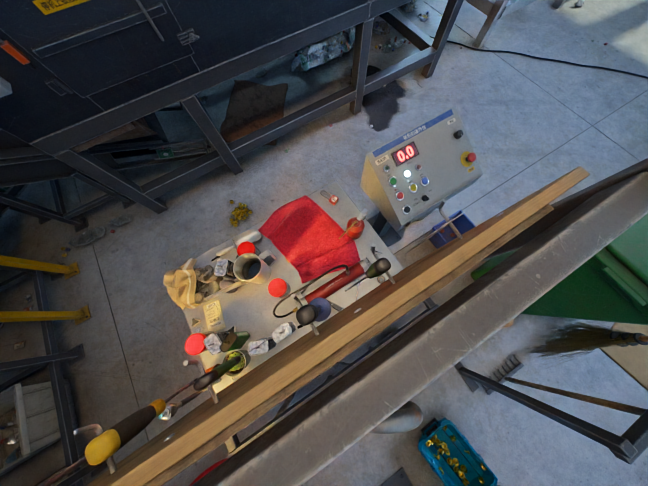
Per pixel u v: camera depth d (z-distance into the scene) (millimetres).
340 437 141
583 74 2444
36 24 869
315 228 1000
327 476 1372
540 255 176
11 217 2016
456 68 2519
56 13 873
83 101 1126
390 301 196
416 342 158
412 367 153
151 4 983
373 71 2531
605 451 1382
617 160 2072
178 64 1209
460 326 161
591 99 2324
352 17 1502
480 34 2521
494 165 2084
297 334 864
